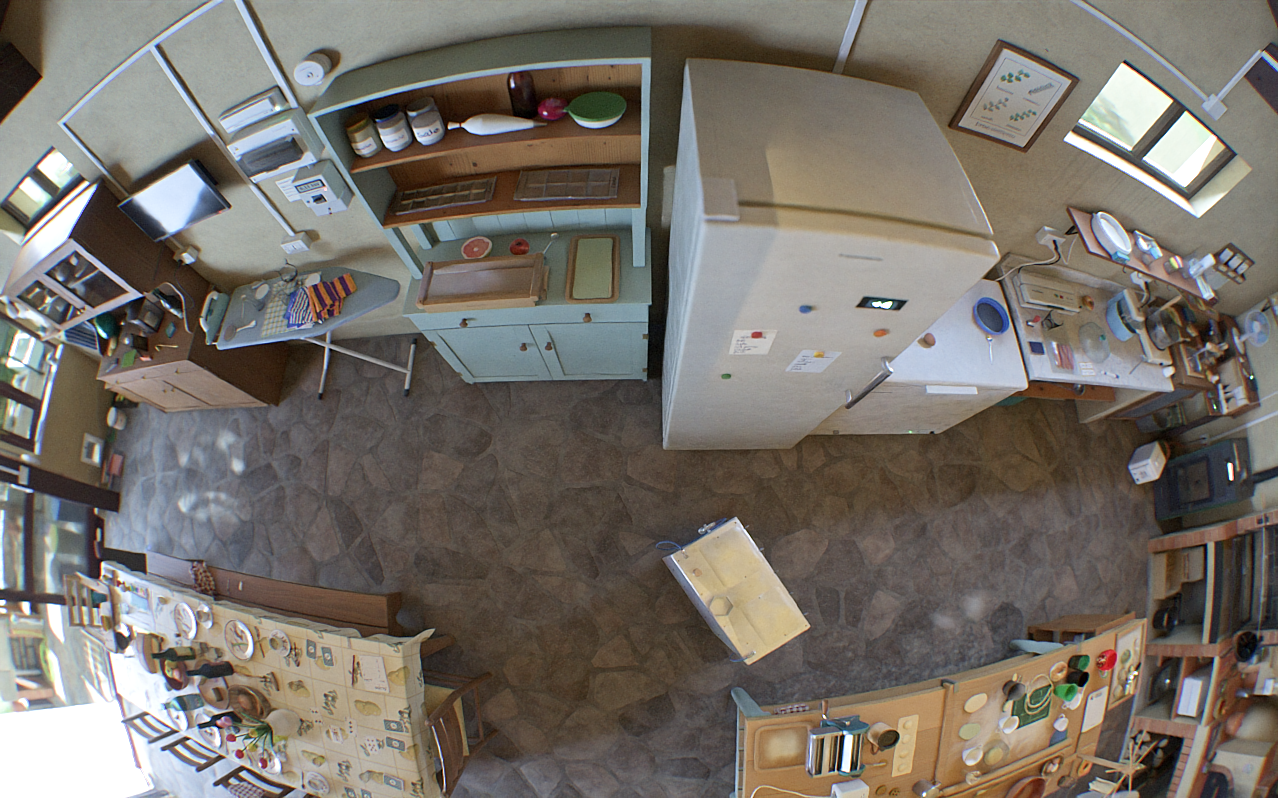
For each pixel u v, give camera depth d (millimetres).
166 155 891
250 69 744
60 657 1714
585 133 1181
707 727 2208
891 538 2481
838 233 839
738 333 1257
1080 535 2499
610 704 2227
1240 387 1694
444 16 823
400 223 1443
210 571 1844
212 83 713
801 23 913
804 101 938
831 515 2505
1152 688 2122
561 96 1190
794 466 2565
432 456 2516
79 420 2031
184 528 2303
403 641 1635
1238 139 580
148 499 2324
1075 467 2620
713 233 852
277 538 2349
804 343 1312
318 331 1766
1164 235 1376
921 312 1111
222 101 809
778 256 919
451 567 2374
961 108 1099
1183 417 2516
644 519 2474
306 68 814
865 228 842
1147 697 2066
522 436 2560
